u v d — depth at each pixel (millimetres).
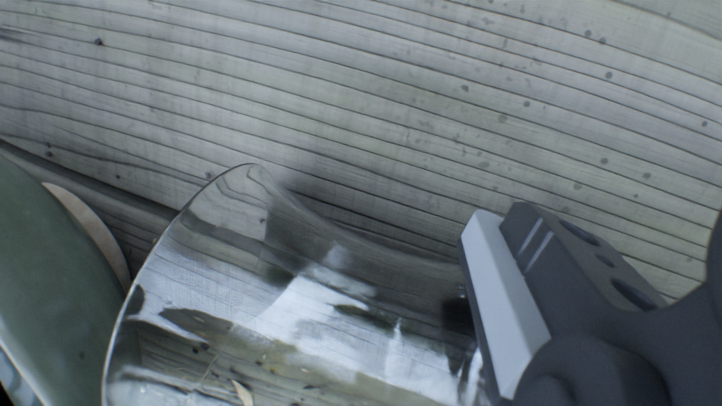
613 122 78
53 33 95
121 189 115
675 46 70
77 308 75
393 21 79
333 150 92
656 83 73
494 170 87
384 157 91
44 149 112
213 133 97
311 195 99
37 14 94
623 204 84
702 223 82
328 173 95
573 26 72
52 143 111
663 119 75
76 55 96
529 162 84
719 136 74
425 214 94
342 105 88
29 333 63
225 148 98
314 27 82
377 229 99
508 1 73
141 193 110
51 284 71
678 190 80
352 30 81
